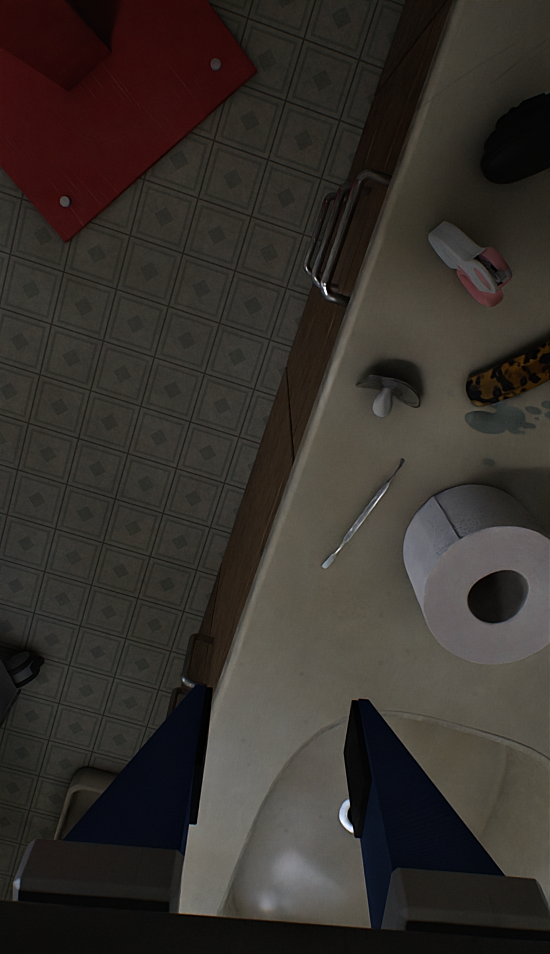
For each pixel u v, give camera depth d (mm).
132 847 146
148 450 1414
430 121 531
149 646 1537
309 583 636
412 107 663
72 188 1265
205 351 1361
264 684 665
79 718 1585
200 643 1267
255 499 1050
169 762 176
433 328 574
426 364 582
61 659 1543
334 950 126
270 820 871
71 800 1615
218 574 1351
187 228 1298
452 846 160
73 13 983
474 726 680
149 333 1350
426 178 543
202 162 1267
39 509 1446
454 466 607
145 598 1505
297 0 1198
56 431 1401
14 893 137
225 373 1373
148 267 1316
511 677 666
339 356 581
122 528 1460
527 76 524
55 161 1252
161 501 1444
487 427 597
